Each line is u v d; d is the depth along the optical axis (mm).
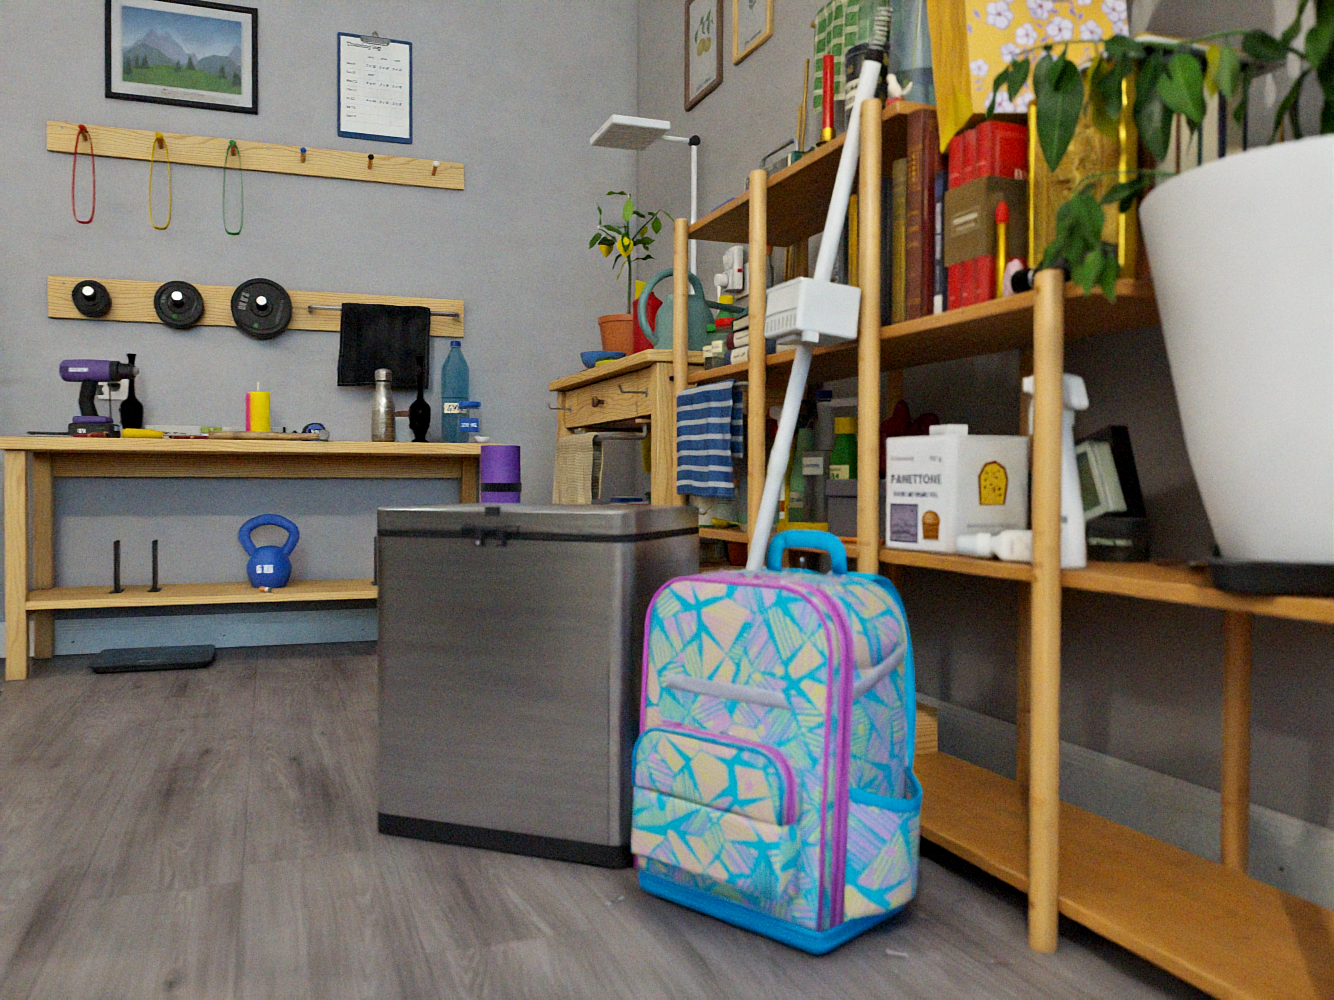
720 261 3024
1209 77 1057
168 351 3217
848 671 1175
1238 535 980
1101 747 1643
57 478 3123
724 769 1190
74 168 3078
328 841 1528
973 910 1291
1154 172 1051
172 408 3224
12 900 1311
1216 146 1210
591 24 3647
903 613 1360
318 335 3363
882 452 1718
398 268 3443
